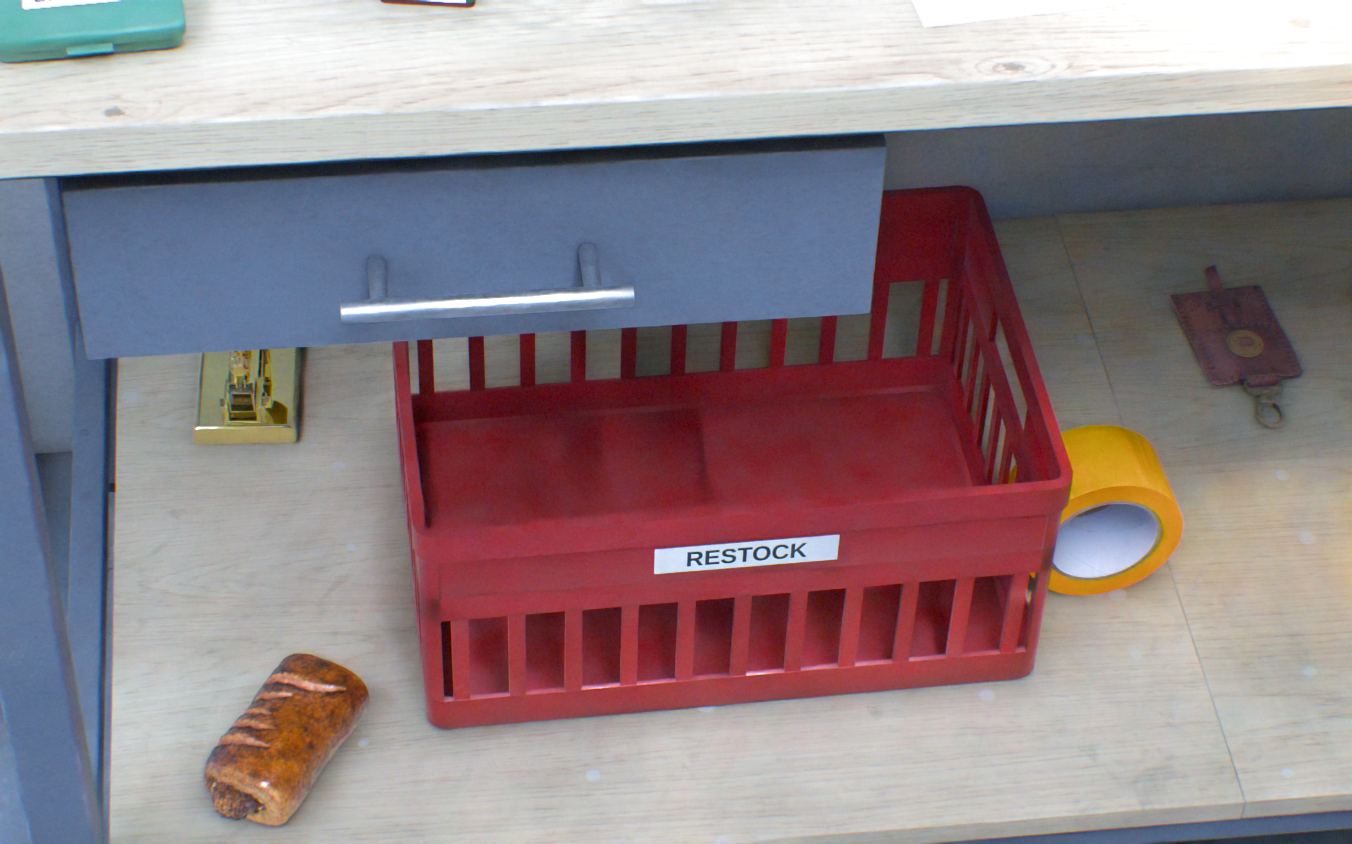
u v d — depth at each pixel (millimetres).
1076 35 1492
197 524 2132
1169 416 2241
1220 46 1489
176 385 2233
